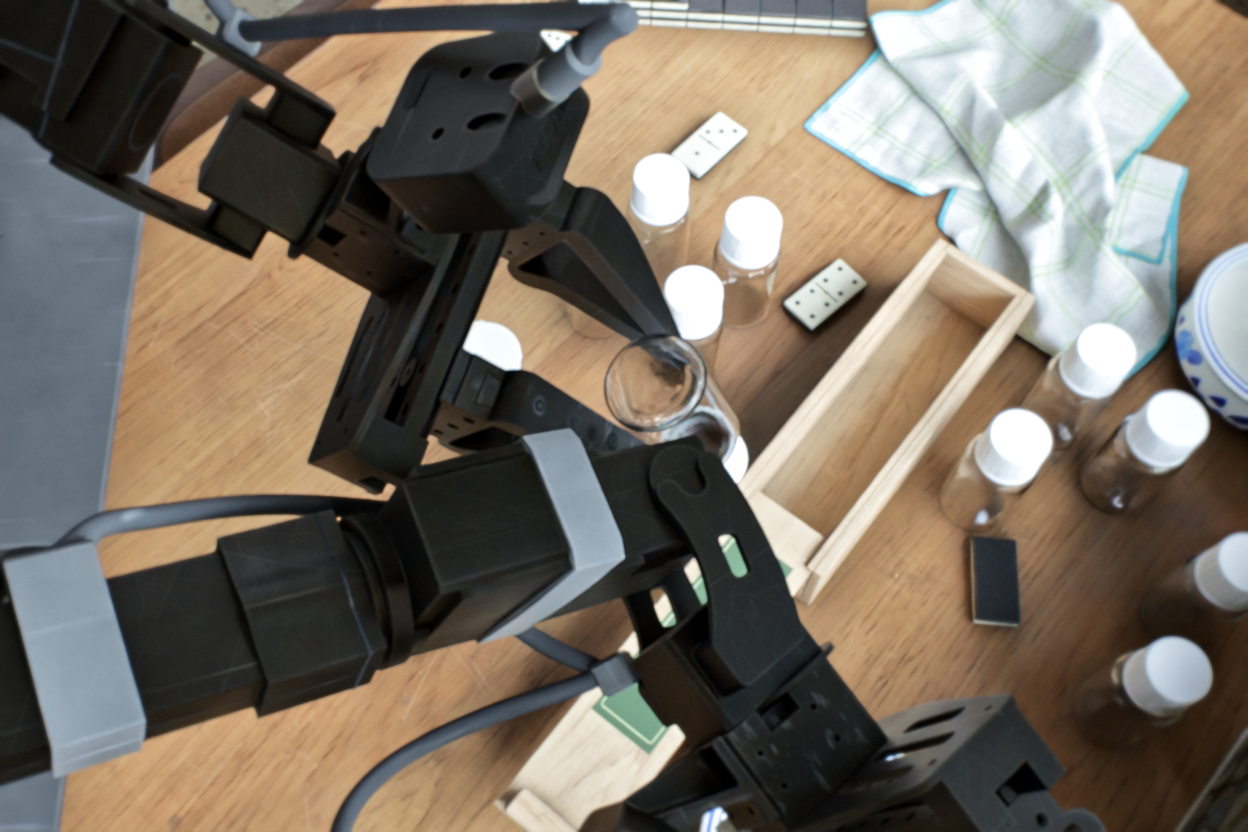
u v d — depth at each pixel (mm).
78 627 315
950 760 328
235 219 393
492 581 332
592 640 663
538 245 434
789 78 828
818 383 730
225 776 632
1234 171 797
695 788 381
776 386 729
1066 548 687
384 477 383
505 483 345
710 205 784
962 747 331
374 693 650
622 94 822
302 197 384
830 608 671
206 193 377
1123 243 770
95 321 704
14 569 315
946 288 735
